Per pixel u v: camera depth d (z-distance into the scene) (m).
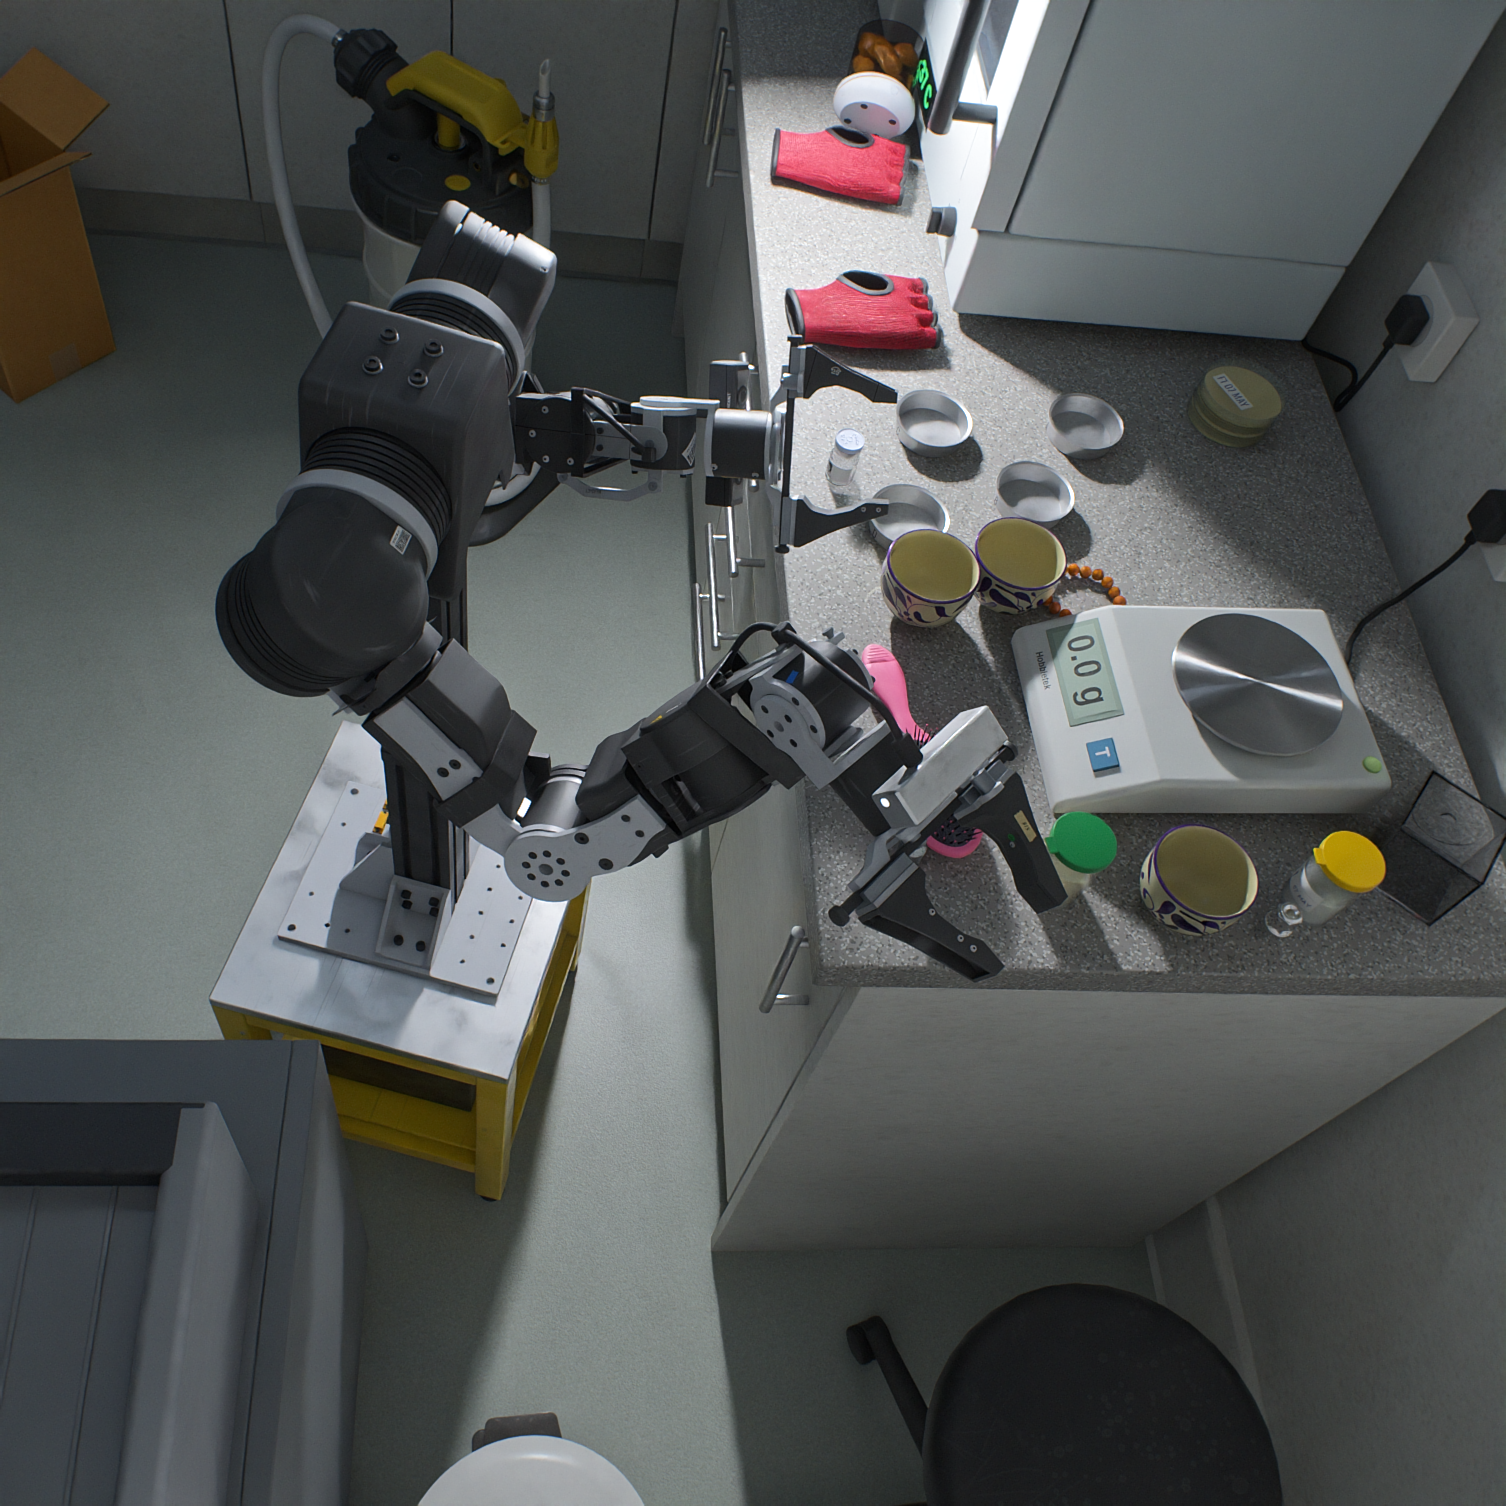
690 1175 1.918
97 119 2.427
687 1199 1.901
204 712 2.185
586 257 2.798
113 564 2.304
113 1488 0.842
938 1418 1.285
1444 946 1.202
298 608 0.838
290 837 1.576
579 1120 1.935
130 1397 0.845
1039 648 1.267
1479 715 1.374
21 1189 0.924
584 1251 1.846
